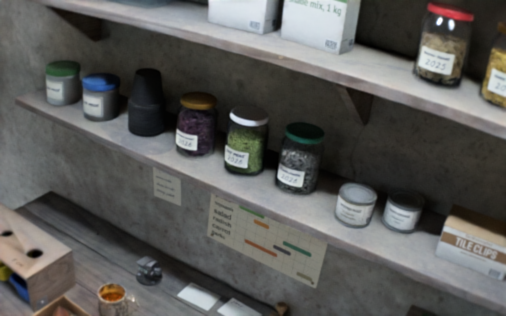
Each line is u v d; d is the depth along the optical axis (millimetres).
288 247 1423
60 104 1446
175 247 1675
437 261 987
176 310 1470
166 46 1407
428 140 1109
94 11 1170
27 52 1754
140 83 1276
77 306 1366
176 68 1415
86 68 1610
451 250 977
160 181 1600
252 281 1544
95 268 1584
